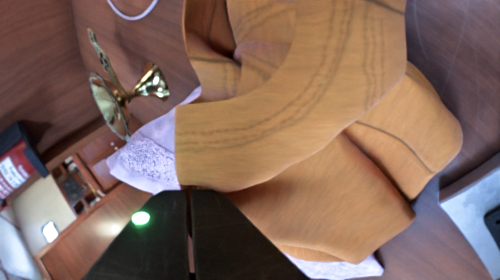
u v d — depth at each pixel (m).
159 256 0.057
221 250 0.064
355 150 0.107
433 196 0.117
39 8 0.237
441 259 0.134
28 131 0.342
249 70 0.083
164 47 0.197
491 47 0.058
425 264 0.148
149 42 0.207
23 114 0.314
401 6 0.063
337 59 0.075
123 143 2.174
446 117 0.075
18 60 0.253
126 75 0.280
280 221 0.122
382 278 0.195
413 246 0.148
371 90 0.077
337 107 0.082
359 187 0.113
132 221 0.069
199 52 0.079
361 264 0.176
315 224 0.133
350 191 0.116
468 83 0.075
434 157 0.083
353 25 0.066
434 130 0.078
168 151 0.124
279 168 0.096
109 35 0.252
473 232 0.093
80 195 2.057
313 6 0.066
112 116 0.227
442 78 0.084
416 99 0.079
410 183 0.107
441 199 0.104
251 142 0.093
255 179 0.097
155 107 0.274
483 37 0.059
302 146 0.091
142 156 0.122
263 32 0.086
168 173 0.132
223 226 0.075
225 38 0.101
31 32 0.250
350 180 0.111
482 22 0.056
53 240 1.302
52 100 0.369
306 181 0.117
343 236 0.141
